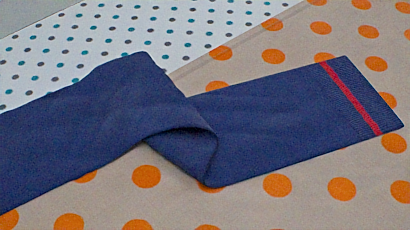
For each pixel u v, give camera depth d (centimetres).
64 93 44.2
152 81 44.1
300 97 44.3
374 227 36.1
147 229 35.8
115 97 43.7
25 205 36.8
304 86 45.2
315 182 38.7
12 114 42.5
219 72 46.5
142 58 46.3
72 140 40.6
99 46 48.8
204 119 42.4
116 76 45.6
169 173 39.0
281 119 42.5
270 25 51.1
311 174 39.2
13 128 41.5
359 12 53.0
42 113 42.6
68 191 37.7
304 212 36.9
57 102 43.5
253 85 45.1
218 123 42.1
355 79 45.9
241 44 49.1
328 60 47.6
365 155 40.5
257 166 39.3
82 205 37.0
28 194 37.2
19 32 50.1
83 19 51.5
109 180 38.5
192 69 46.7
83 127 41.6
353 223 36.3
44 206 36.8
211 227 36.0
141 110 41.8
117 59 47.2
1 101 43.8
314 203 37.4
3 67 46.7
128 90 44.1
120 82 45.0
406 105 44.2
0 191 37.2
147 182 38.4
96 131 41.3
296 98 44.2
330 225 36.2
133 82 44.6
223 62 47.4
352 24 51.6
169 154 39.0
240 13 52.5
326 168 39.6
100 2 53.5
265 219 36.5
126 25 50.9
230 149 40.4
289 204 37.4
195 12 52.5
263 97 44.2
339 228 36.0
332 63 47.3
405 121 42.9
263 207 37.2
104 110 42.5
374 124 42.3
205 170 37.5
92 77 45.6
